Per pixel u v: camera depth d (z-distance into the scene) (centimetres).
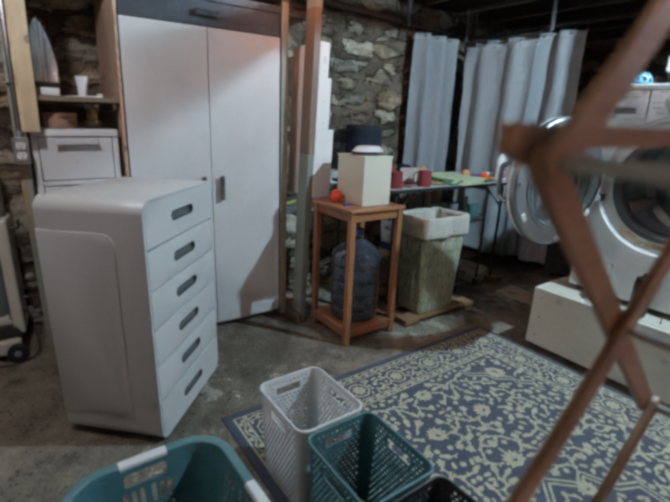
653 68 394.6
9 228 194.6
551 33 308.6
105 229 129.6
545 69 316.6
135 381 144.5
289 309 252.4
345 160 220.0
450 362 211.1
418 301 252.1
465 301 276.8
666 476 142.7
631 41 29.6
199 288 172.4
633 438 58.8
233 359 207.6
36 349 208.0
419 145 351.7
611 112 30.2
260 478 138.7
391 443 155.8
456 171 377.9
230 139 213.1
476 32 359.0
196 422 163.4
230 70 204.2
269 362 206.4
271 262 245.3
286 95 223.5
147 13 178.3
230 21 198.2
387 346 225.4
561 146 27.5
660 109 175.9
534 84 319.7
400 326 248.3
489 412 174.5
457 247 254.9
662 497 134.2
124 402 147.2
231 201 222.0
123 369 143.2
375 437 123.0
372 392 185.3
